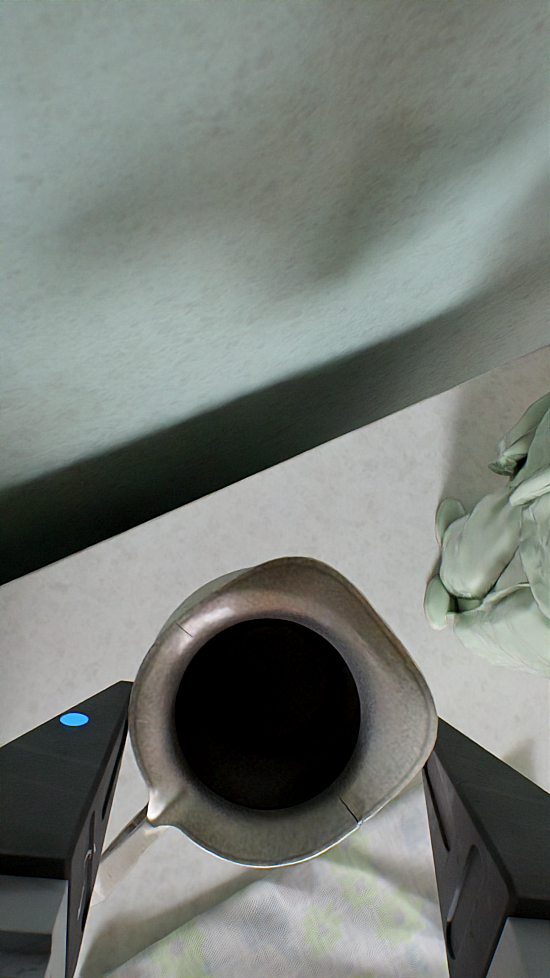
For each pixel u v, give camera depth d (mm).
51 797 113
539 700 343
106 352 274
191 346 305
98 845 127
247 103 187
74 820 107
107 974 276
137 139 180
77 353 264
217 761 189
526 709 341
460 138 254
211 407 387
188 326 286
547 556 234
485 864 116
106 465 391
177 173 199
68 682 306
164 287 250
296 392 435
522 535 251
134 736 143
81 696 306
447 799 137
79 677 308
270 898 292
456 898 127
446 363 550
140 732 143
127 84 162
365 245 296
